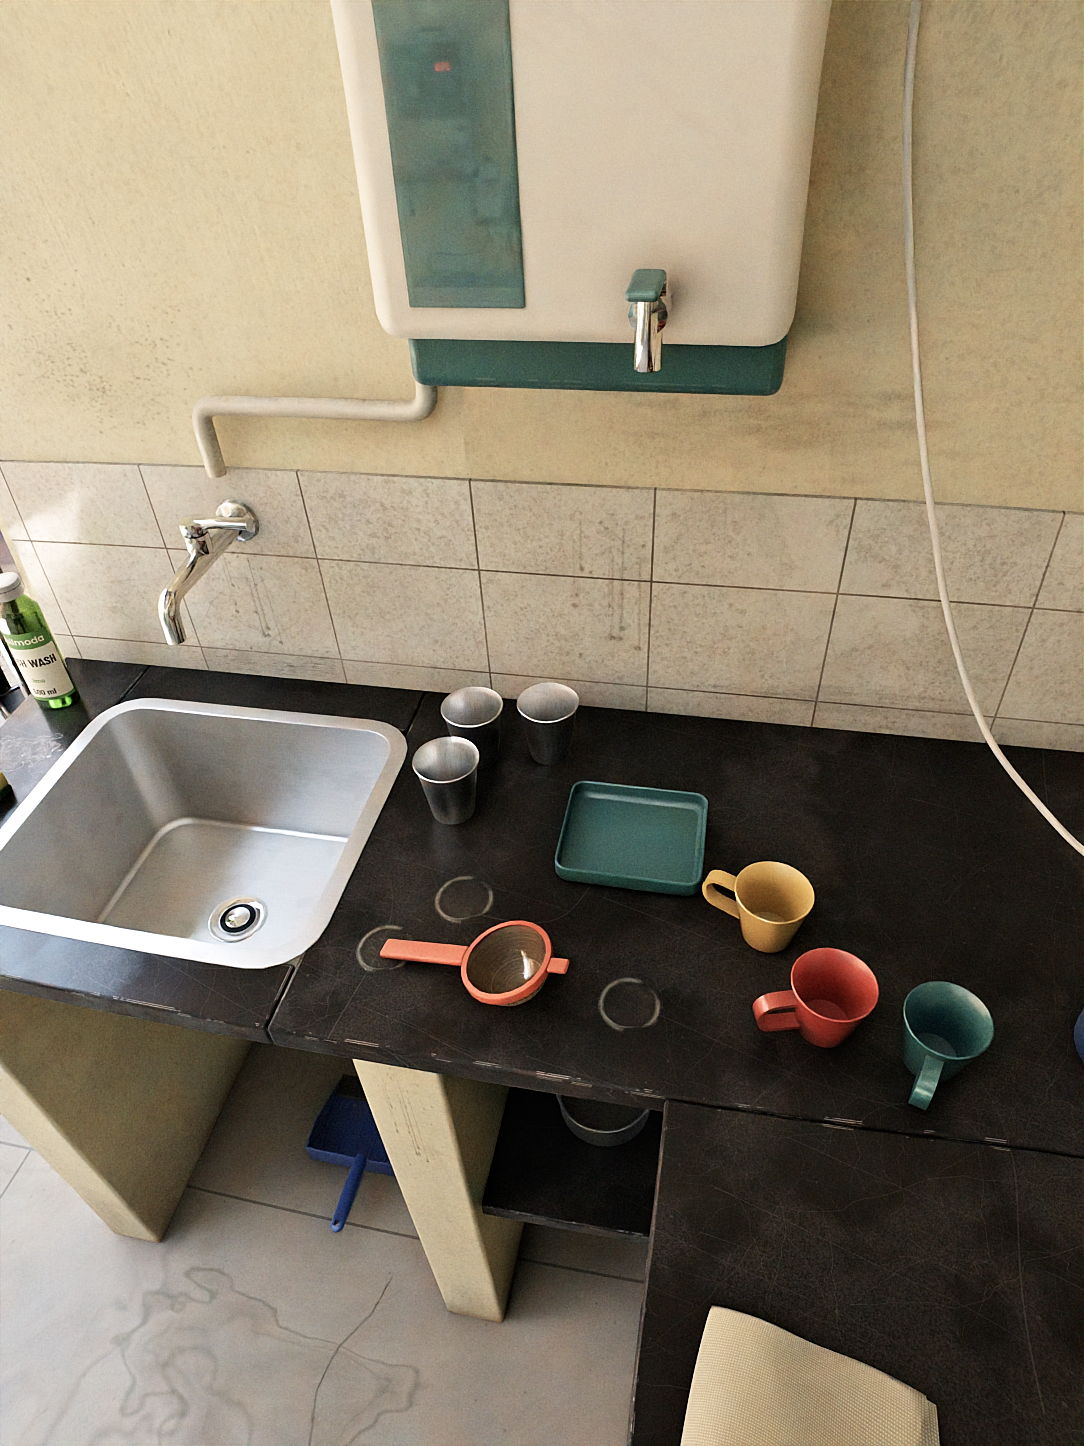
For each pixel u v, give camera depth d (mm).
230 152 803
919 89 678
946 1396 579
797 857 934
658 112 564
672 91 555
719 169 579
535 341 746
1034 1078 737
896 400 834
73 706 1181
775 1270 637
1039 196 706
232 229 849
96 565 1147
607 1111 1174
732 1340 588
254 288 883
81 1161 1249
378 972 849
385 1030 802
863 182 725
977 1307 613
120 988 845
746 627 1016
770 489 914
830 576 955
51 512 1105
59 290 921
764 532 937
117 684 1213
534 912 894
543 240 629
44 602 1208
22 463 1065
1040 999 794
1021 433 828
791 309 637
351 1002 825
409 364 904
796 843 948
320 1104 1639
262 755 1179
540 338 680
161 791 1247
